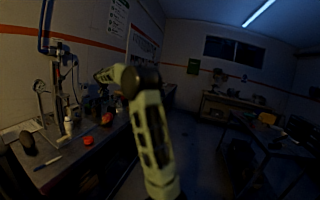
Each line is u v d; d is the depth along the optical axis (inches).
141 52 85.24
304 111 71.86
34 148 15.69
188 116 138.26
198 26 116.82
